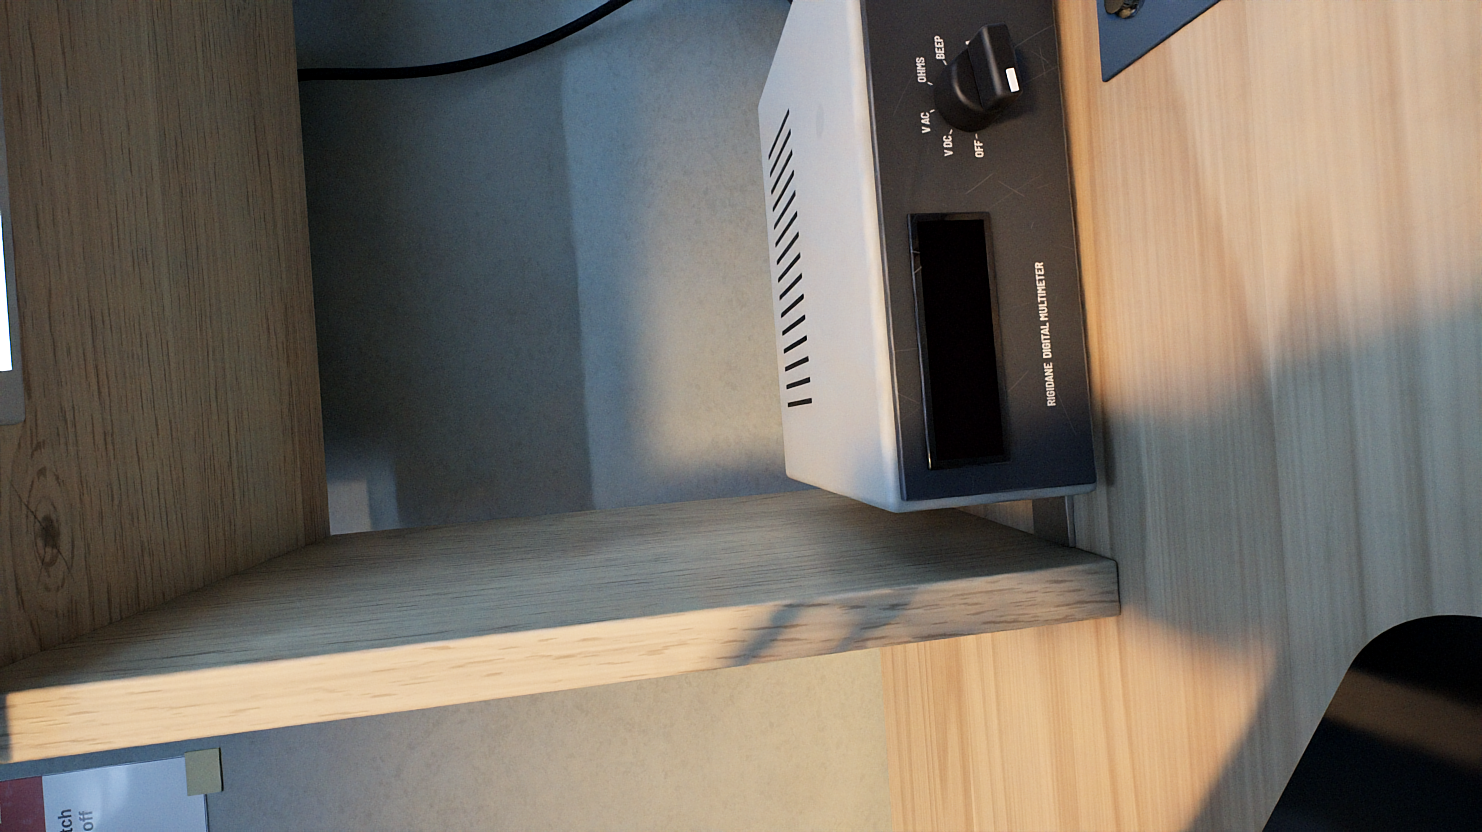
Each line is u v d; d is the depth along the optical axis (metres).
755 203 0.501
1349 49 0.145
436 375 0.466
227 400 0.320
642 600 0.223
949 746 0.382
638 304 0.487
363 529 0.458
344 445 0.456
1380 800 0.121
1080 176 0.236
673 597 0.224
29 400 0.218
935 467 0.209
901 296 0.212
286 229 0.385
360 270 0.459
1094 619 0.245
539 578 0.263
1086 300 0.237
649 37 0.490
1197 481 0.194
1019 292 0.218
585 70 0.483
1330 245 0.152
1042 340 0.219
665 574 0.255
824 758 0.505
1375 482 0.146
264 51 0.375
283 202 0.384
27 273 0.220
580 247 0.481
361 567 0.309
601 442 0.482
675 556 0.285
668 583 0.242
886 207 0.213
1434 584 0.136
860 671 0.510
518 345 0.474
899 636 0.217
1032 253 0.219
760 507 0.398
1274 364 0.168
